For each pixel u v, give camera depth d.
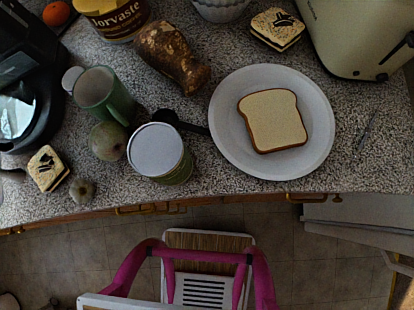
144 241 0.632
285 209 1.185
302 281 1.271
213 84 0.314
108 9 0.204
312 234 1.194
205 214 1.259
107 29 0.260
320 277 1.248
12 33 0.180
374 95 0.268
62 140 0.374
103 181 0.384
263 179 0.346
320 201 0.447
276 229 1.221
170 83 0.322
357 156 0.307
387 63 0.191
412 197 0.352
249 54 0.288
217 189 0.362
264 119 0.305
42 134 0.339
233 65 0.299
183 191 0.370
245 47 0.285
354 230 0.627
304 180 0.336
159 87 0.327
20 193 0.416
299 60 0.277
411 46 0.124
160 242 0.737
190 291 1.095
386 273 1.168
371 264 1.173
